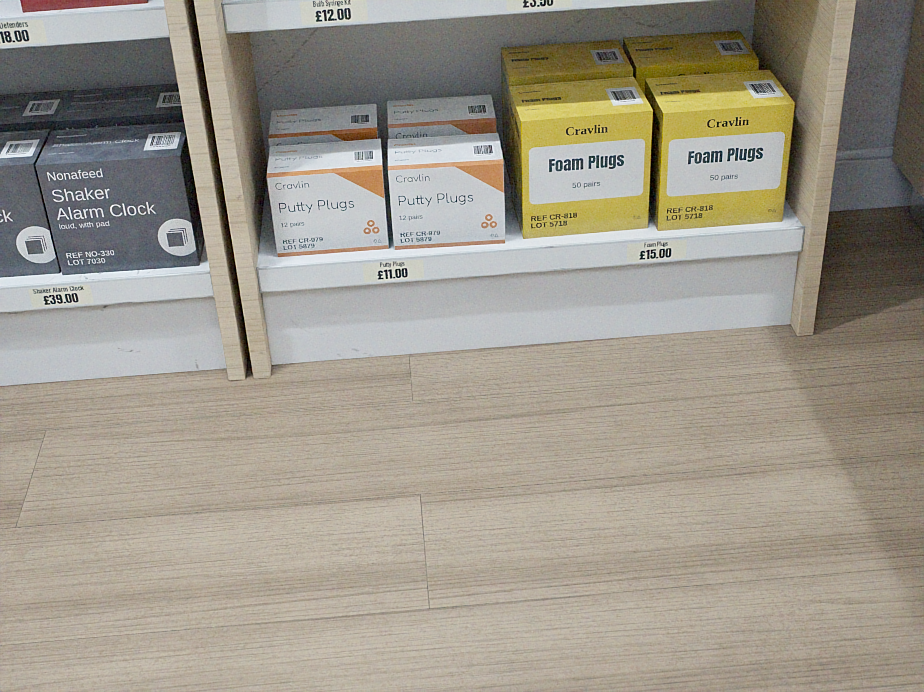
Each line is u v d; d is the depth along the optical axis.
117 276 1.601
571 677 1.228
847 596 1.301
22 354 1.654
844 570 1.332
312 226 1.604
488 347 1.703
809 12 1.545
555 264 1.625
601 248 1.617
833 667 1.225
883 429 1.524
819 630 1.264
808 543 1.368
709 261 1.656
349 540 1.402
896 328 1.701
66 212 1.563
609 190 1.611
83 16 1.449
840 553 1.353
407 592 1.332
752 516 1.407
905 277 1.806
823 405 1.568
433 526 1.415
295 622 1.304
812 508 1.413
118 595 1.347
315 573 1.362
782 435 1.523
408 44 1.761
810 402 1.574
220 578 1.362
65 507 1.469
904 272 1.818
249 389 1.648
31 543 1.421
